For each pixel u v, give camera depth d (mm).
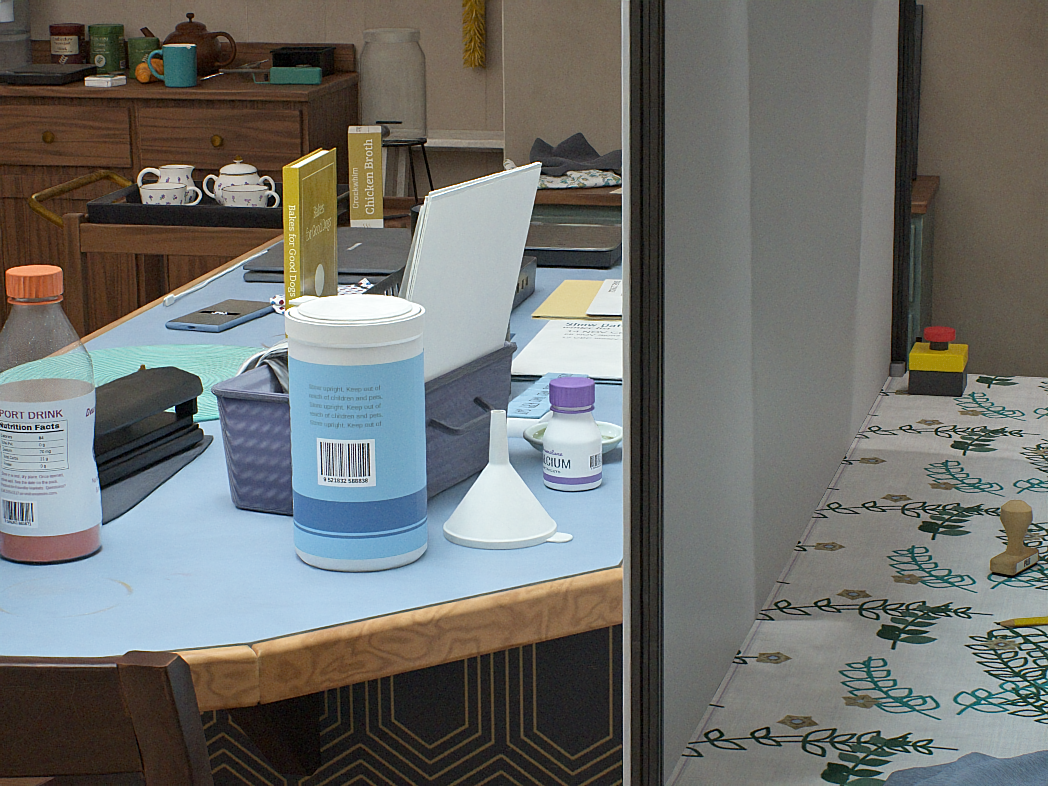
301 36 6123
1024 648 2189
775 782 1895
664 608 1856
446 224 2067
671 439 1850
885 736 1986
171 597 1910
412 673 2188
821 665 2151
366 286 3130
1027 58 4759
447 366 2165
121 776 1573
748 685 2105
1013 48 4761
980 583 2372
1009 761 1842
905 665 2149
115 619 1859
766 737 1987
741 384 2137
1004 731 1994
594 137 4988
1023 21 4745
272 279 3170
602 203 4655
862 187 2873
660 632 1750
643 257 1683
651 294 1682
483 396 2234
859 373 2932
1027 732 1991
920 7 4758
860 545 2498
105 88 5796
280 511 2127
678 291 1848
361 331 1917
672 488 1863
